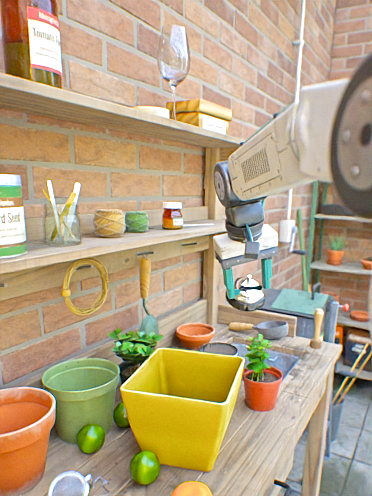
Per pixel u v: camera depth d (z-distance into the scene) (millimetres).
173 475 706
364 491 1852
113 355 1036
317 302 1609
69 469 712
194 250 1323
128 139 1025
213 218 1377
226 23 1376
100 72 909
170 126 877
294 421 881
